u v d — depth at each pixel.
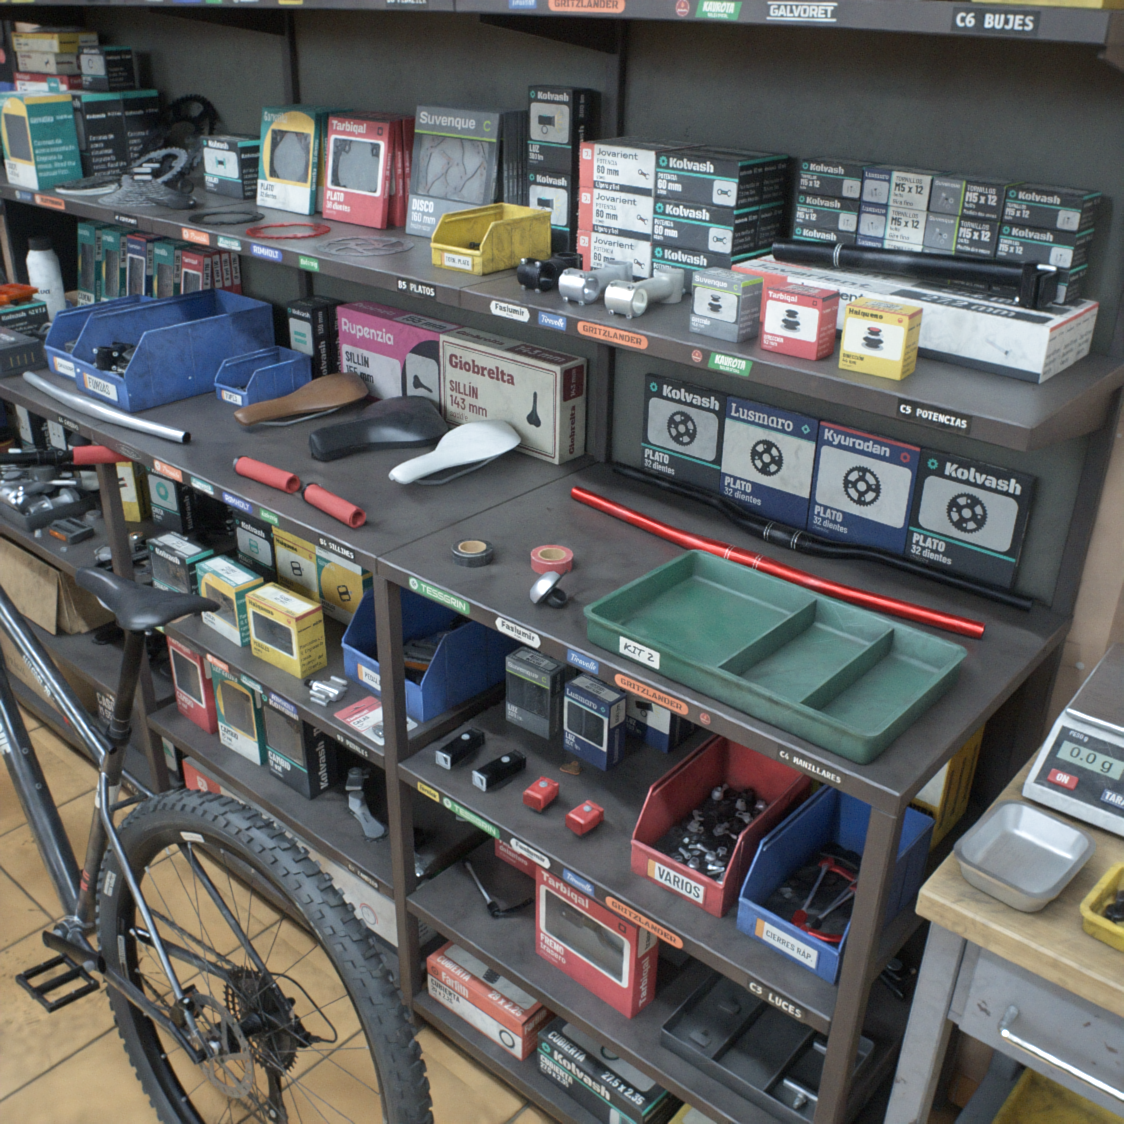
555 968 1.830
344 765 2.294
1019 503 1.543
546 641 1.499
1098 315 1.417
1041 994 1.153
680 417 1.873
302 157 2.131
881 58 1.487
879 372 1.305
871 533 1.710
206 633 2.191
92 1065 2.041
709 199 1.559
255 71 2.317
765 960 1.479
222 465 1.990
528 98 1.795
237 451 2.049
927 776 1.264
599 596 1.590
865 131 1.535
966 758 1.654
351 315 2.252
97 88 2.483
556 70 1.832
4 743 1.940
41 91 2.422
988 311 1.325
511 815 1.731
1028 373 1.299
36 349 2.444
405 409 2.096
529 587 1.610
